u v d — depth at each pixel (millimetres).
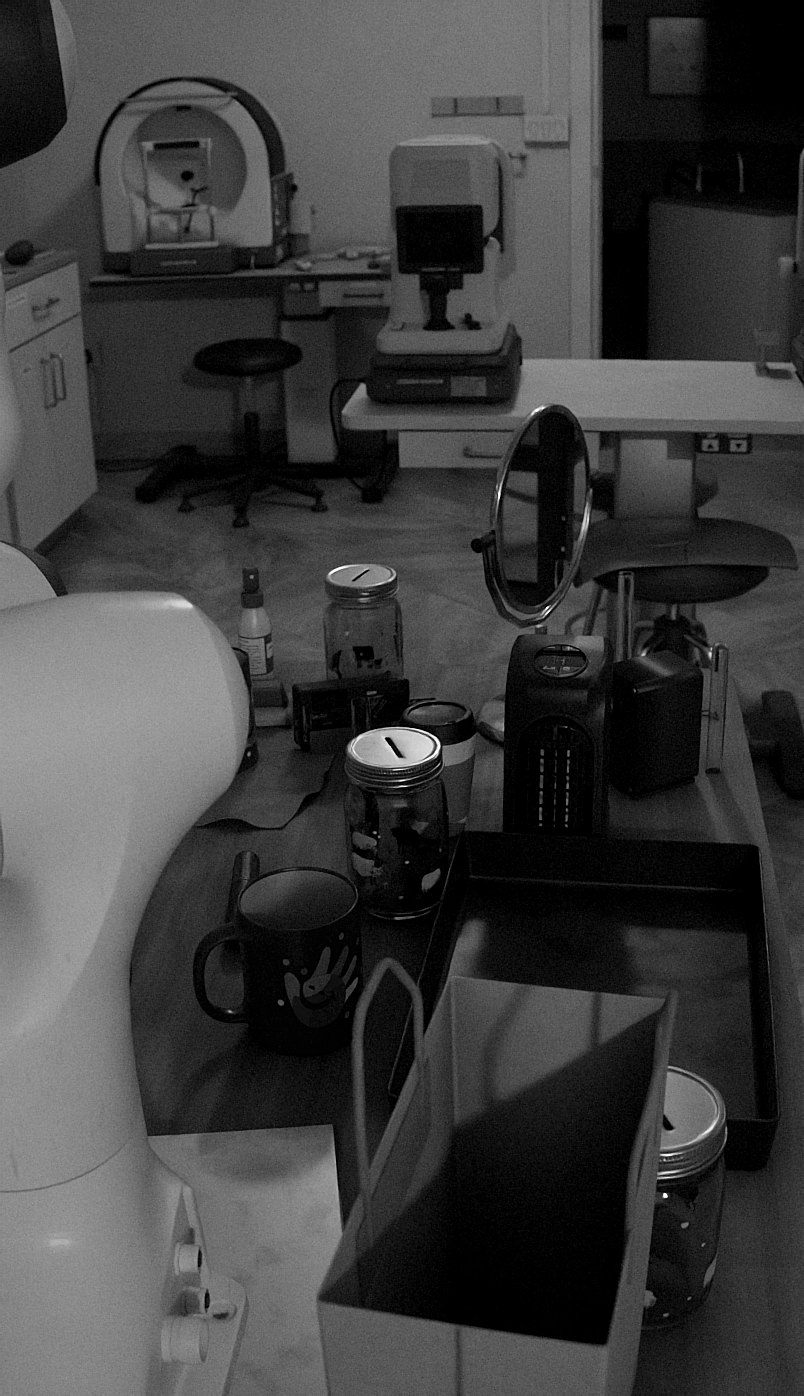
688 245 6206
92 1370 620
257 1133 881
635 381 2843
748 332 6029
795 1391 700
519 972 1055
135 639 603
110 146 4544
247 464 4754
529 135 4790
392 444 5264
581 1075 657
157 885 1184
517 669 1169
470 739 1209
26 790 571
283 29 4758
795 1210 824
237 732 626
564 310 5049
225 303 5160
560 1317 719
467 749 1210
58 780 577
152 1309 654
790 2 8229
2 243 4881
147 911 1148
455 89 4785
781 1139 882
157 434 5363
